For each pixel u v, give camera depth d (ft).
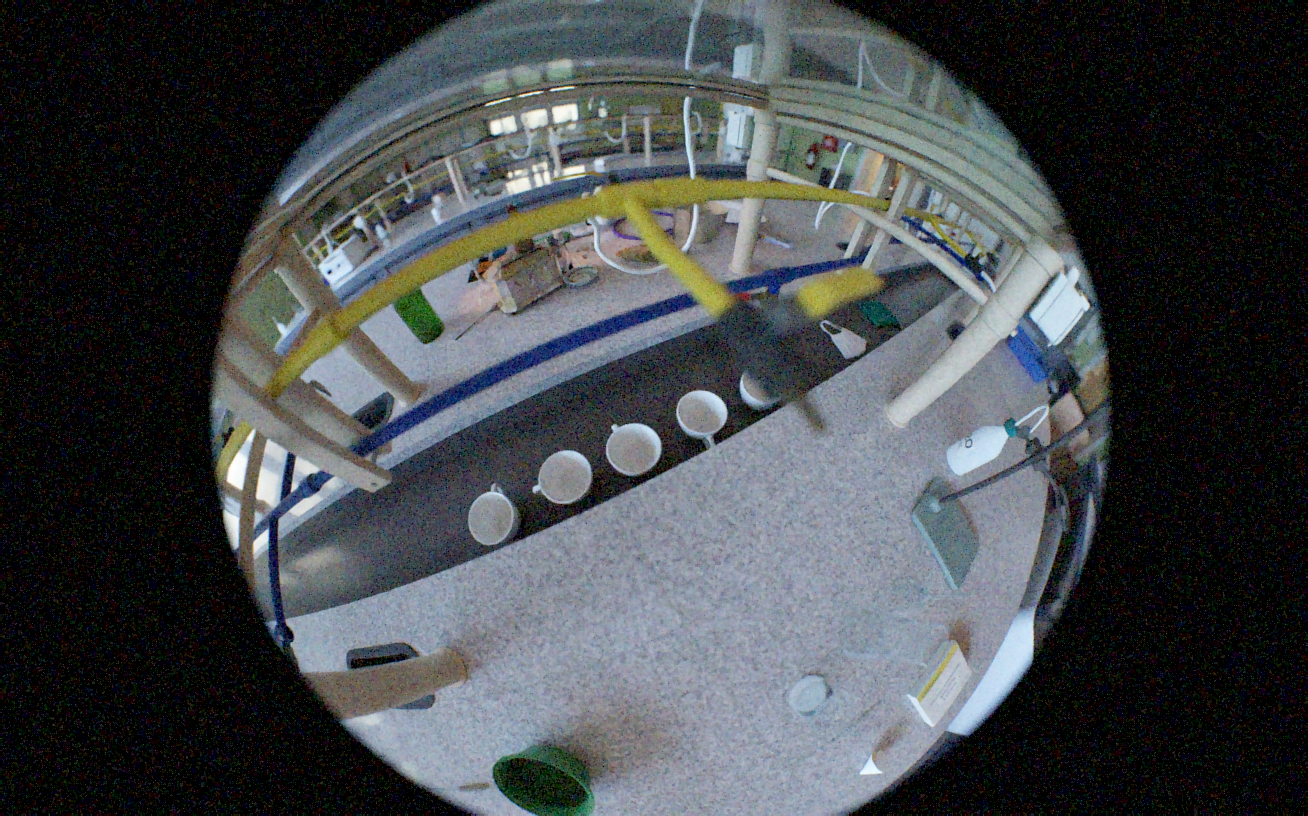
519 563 1.041
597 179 5.301
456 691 0.637
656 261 2.343
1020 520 0.903
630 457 1.650
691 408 1.780
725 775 0.478
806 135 10.474
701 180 0.627
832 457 1.317
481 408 1.484
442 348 1.793
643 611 0.956
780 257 2.491
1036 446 0.449
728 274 2.232
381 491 1.422
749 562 1.060
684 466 1.308
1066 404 5.084
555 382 1.672
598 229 1.543
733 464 1.311
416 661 0.542
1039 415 1.434
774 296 1.275
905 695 0.551
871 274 0.398
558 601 0.963
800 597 0.957
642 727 0.655
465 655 0.760
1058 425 4.353
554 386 1.696
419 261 0.441
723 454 1.340
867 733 0.479
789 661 0.799
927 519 1.031
